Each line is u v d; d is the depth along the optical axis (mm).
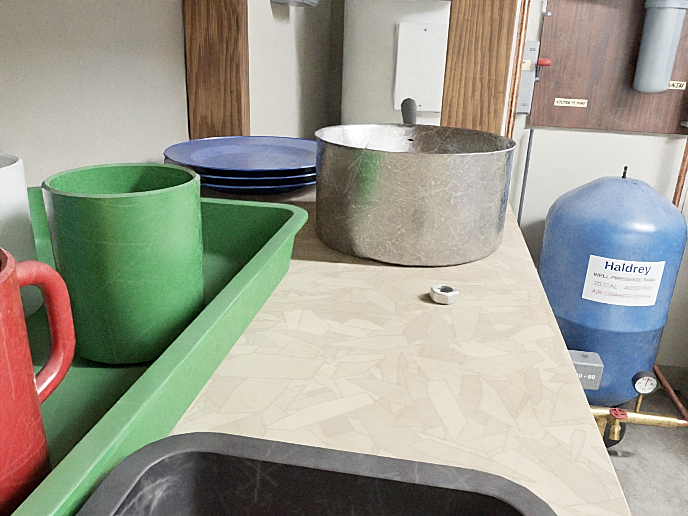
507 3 750
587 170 1884
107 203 271
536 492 232
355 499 193
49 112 571
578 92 1791
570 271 1597
